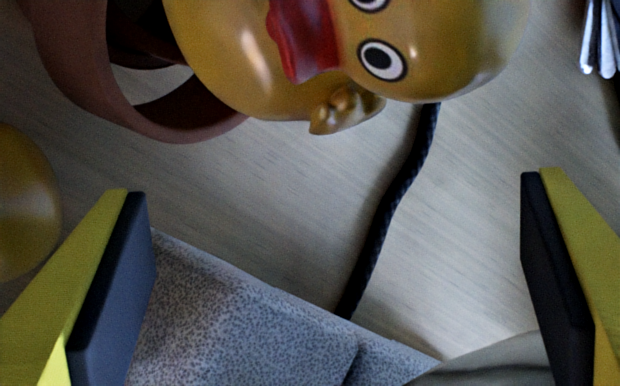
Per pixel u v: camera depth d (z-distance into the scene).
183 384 0.288
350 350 0.312
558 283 0.104
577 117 0.452
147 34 0.280
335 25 0.213
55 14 0.273
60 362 0.099
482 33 0.205
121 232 0.119
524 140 0.438
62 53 0.277
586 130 0.456
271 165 0.375
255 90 0.241
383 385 0.322
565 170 0.455
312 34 0.211
